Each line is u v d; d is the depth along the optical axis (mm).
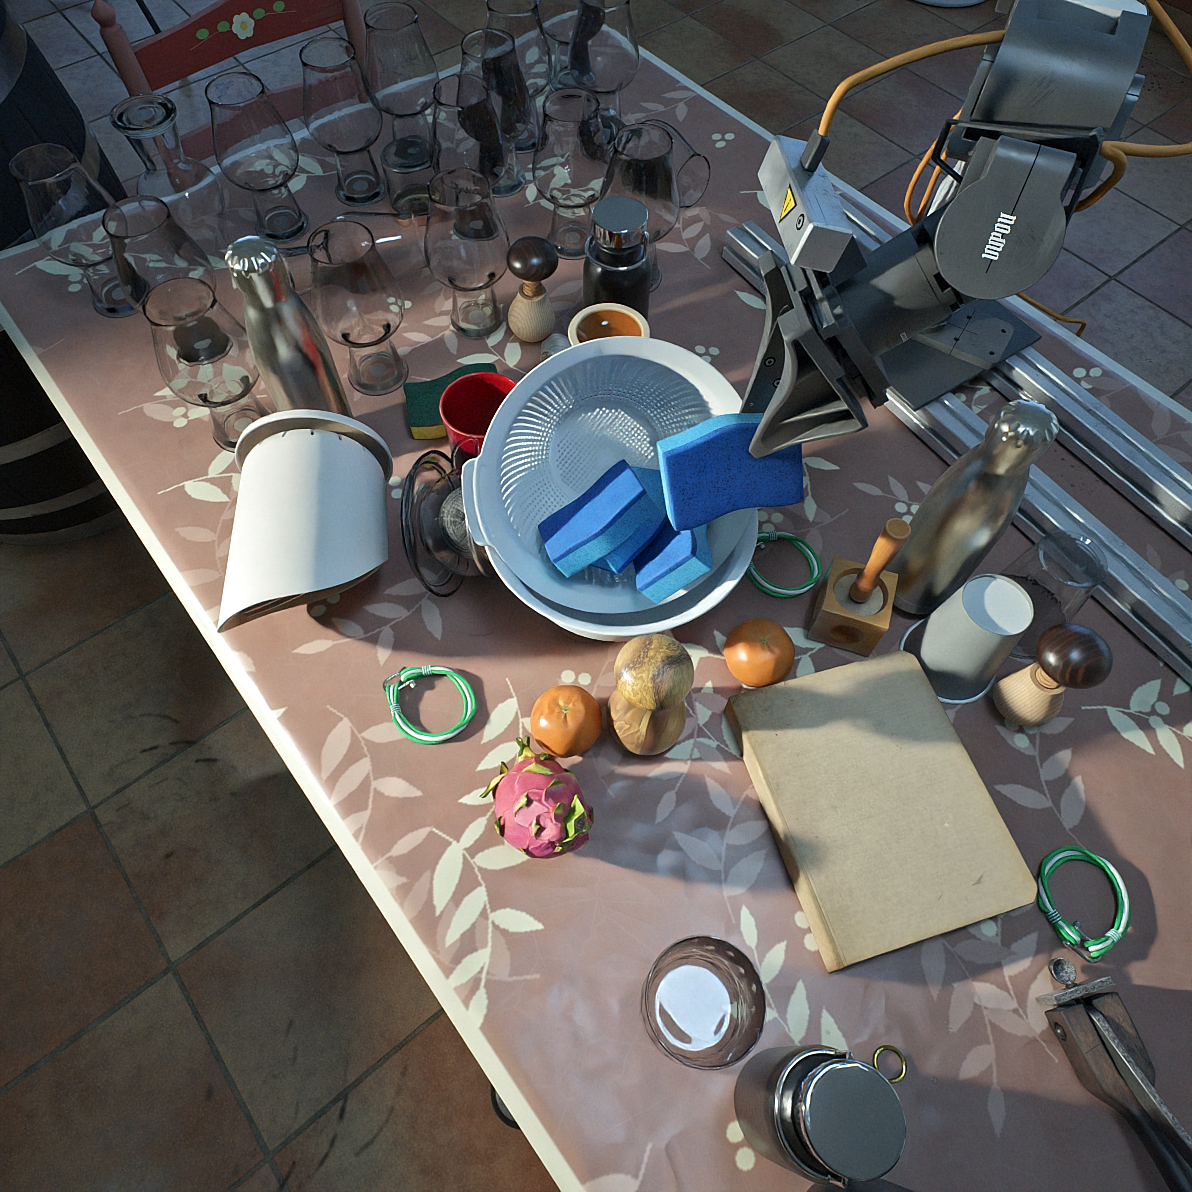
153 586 1695
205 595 821
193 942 1366
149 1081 1270
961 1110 619
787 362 513
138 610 1670
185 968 1347
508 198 1136
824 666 795
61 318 1012
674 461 586
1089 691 784
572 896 690
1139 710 775
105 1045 1293
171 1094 1262
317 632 807
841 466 913
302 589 676
